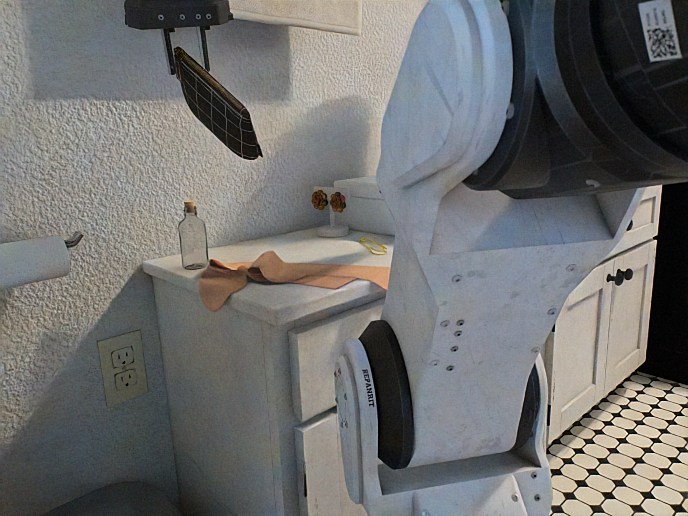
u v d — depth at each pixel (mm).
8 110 725
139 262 877
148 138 859
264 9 866
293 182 1068
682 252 1614
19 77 728
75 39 768
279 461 694
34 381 794
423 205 323
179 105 886
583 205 384
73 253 806
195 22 637
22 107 735
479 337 417
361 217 1041
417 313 434
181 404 899
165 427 951
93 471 874
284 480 703
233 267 795
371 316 745
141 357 897
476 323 405
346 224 1077
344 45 1108
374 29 1158
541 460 521
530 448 536
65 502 850
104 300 847
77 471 856
